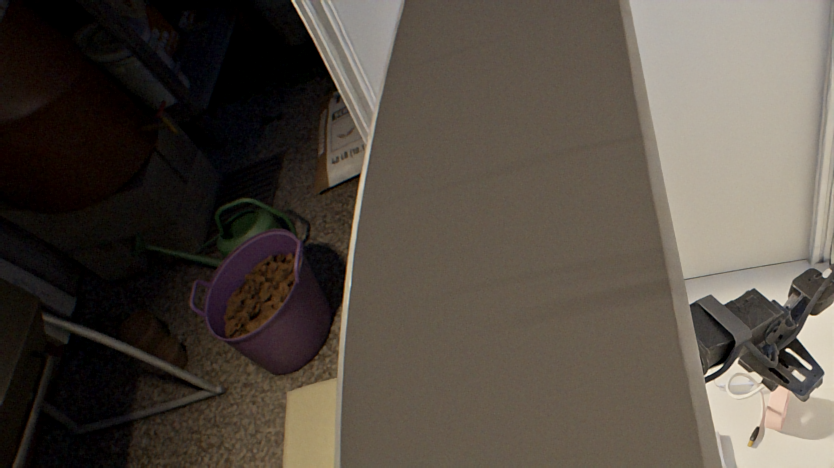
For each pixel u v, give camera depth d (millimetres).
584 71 82
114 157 1835
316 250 2220
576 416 64
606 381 65
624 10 88
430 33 88
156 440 1944
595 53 83
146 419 1974
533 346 67
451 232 72
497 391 65
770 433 1167
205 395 1976
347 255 2202
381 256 72
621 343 67
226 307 1899
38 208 1832
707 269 1267
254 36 2806
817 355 1220
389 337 68
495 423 64
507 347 67
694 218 1137
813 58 878
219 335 1799
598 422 64
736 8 782
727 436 1166
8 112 1612
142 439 1940
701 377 67
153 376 2042
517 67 83
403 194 75
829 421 1174
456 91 82
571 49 84
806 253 1280
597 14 87
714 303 790
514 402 65
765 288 1271
